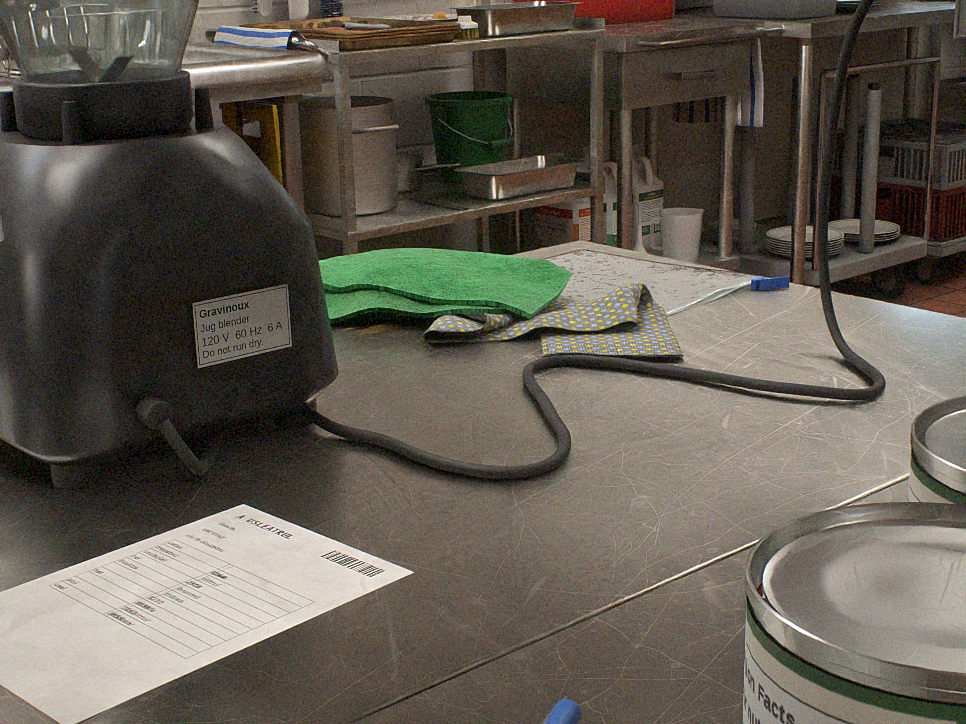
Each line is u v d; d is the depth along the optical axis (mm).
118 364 759
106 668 589
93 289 746
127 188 763
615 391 918
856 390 885
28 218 755
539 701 557
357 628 618
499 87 4208
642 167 4292
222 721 549
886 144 4801
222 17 3585
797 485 761
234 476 793
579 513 732
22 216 757
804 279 4273
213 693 568
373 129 3319
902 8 4395
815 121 5196
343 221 3239
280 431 861
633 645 598
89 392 754
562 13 3558
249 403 815
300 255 825
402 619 625
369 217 3399
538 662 587
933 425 498
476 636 609
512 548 692
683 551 686
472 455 814
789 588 381
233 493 769
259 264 805
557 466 789
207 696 566
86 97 780
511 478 775
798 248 4181
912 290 4776
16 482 791
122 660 595
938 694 333
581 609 631
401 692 567
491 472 775
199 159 790
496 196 3553
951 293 4726
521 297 1072
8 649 606
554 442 831
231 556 690
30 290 745
